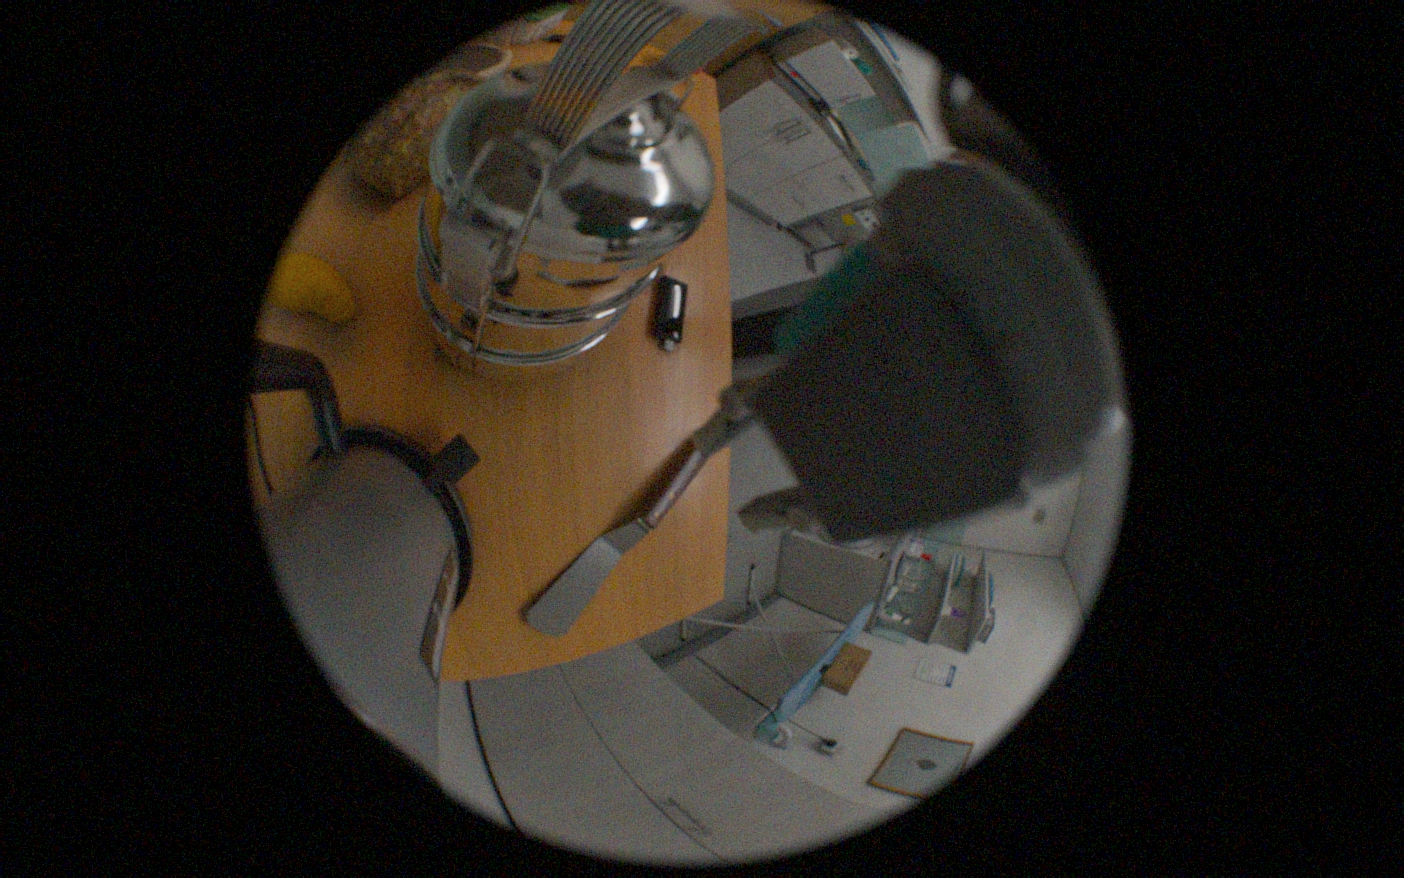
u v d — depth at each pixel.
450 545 0.144
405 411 0.158
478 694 0.533
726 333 0.367
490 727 0.411
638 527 0.279
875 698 0.875
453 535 0.158
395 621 0.051
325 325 0.092
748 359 0.952
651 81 0.051
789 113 0.748
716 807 0.262
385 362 0.142
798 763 0.600
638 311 0.288
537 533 0.234
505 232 0.057
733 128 0.909
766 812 0.221
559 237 0.064
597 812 0.211
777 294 0.814
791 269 2.070
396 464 0.126
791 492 0.105
